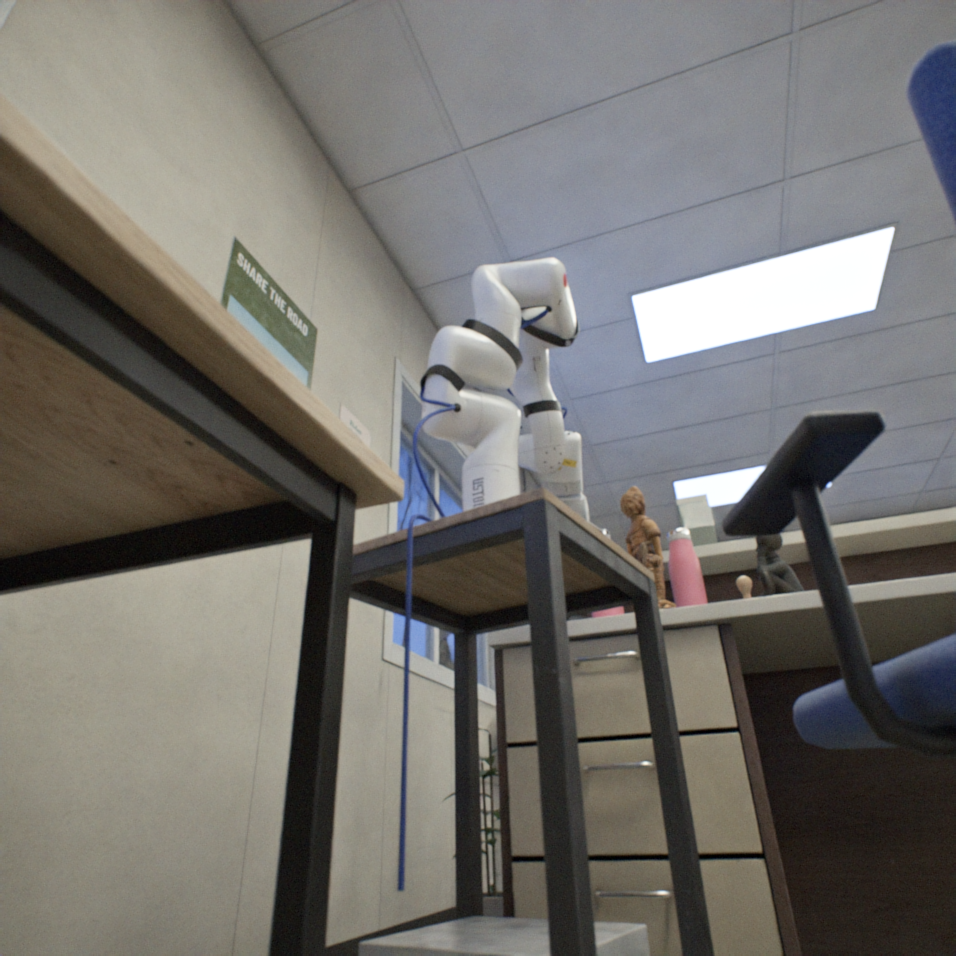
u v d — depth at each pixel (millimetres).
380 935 1904
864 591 1254
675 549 1533
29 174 377
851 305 3367
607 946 731
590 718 1347
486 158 2575
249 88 2094
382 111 2393
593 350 3649
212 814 1395
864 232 2950
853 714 650
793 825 1663
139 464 677
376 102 2363
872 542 1806
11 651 1061
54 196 391
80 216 404
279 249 2085
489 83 2314
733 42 2214
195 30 1871
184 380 521
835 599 579
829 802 1658
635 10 2118
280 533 740
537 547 758
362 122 2429
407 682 738
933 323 3527
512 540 814
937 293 3322
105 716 1199
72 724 1136
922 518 1712
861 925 1535
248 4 2071
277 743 1635
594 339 3566
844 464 611
